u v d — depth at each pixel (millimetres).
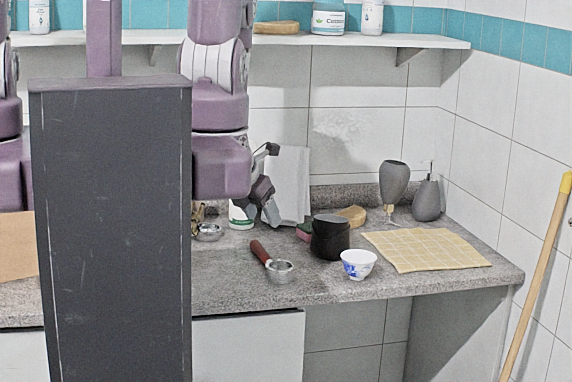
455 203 2069
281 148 2016
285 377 1635
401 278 1663
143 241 977
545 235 1644
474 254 1806
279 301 1547
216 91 1150
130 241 971
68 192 923
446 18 2070
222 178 1075
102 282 973
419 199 2022
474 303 1932
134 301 997
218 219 1989
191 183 1077
